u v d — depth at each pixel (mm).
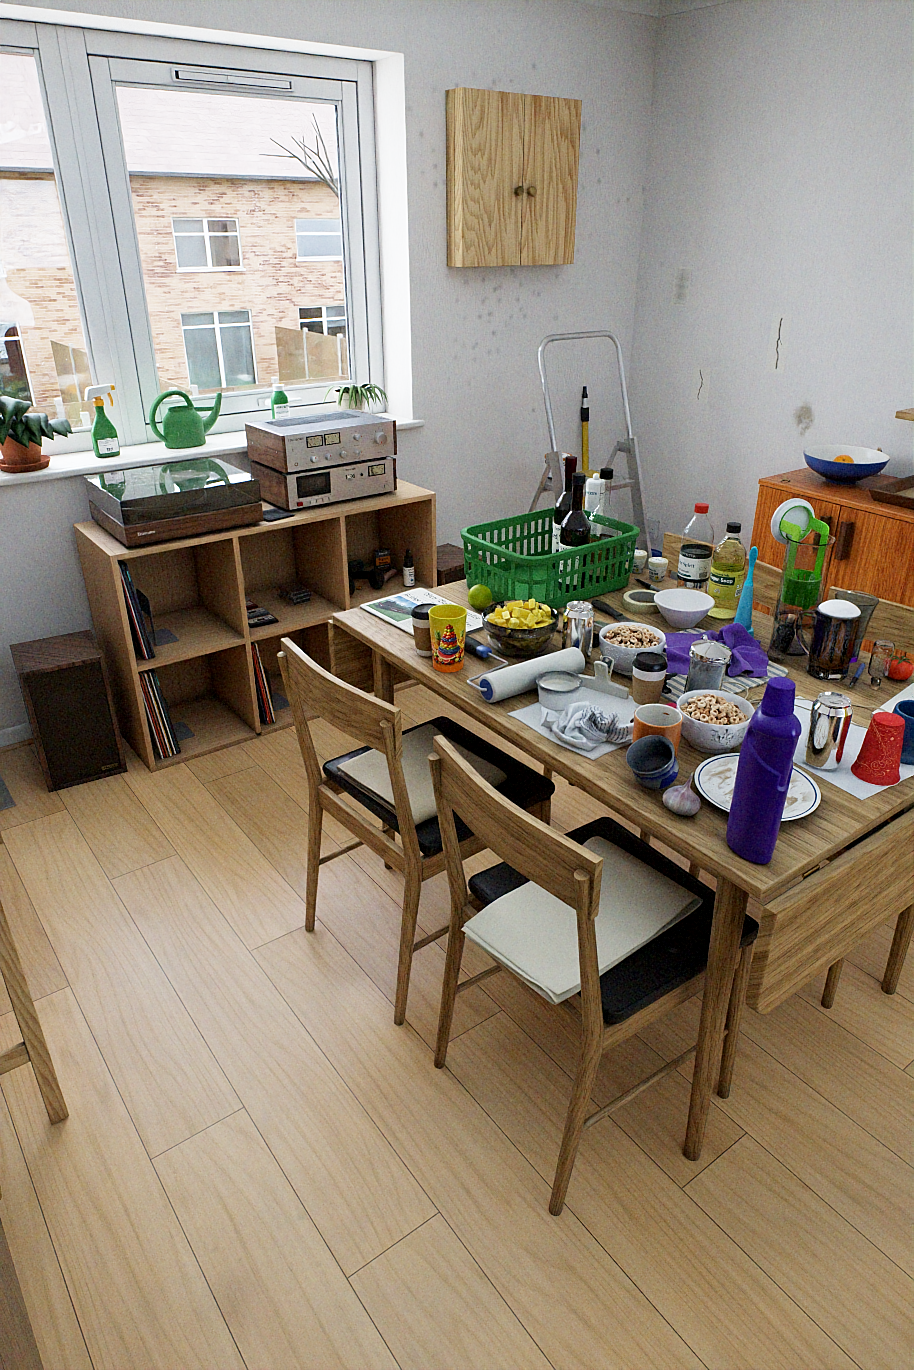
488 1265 1524
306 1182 1656
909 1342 1420
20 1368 972
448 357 3511
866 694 1791
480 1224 1587
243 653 2964
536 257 3468
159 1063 1889
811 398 3437
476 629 2057
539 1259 1534
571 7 3275
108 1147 1717
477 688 1746
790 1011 2021
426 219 3239
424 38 2993
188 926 2259
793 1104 1807
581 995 1392
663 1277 1508
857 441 3335
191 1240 1560
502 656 1942
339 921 2278
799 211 3272
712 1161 1696
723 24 3308
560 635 2043
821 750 1516
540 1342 1419
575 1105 1494
